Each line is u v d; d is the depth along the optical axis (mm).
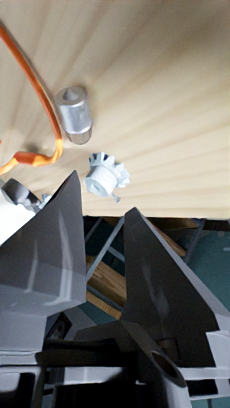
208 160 91
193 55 63
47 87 110
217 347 80
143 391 57
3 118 171
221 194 104
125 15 64
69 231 59
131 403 56
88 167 159
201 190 110
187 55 63
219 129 77
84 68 88
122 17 65
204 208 121
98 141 125
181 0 55
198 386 96
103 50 77
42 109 129
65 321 2001
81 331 81
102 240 2566
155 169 117
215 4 52
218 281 1256
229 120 72
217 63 61
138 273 115
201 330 82
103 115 105
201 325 83
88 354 64
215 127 77
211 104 71
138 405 54
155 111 86
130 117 96
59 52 88
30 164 172
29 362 53
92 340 74
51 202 65
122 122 101
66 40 82
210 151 87
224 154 84
